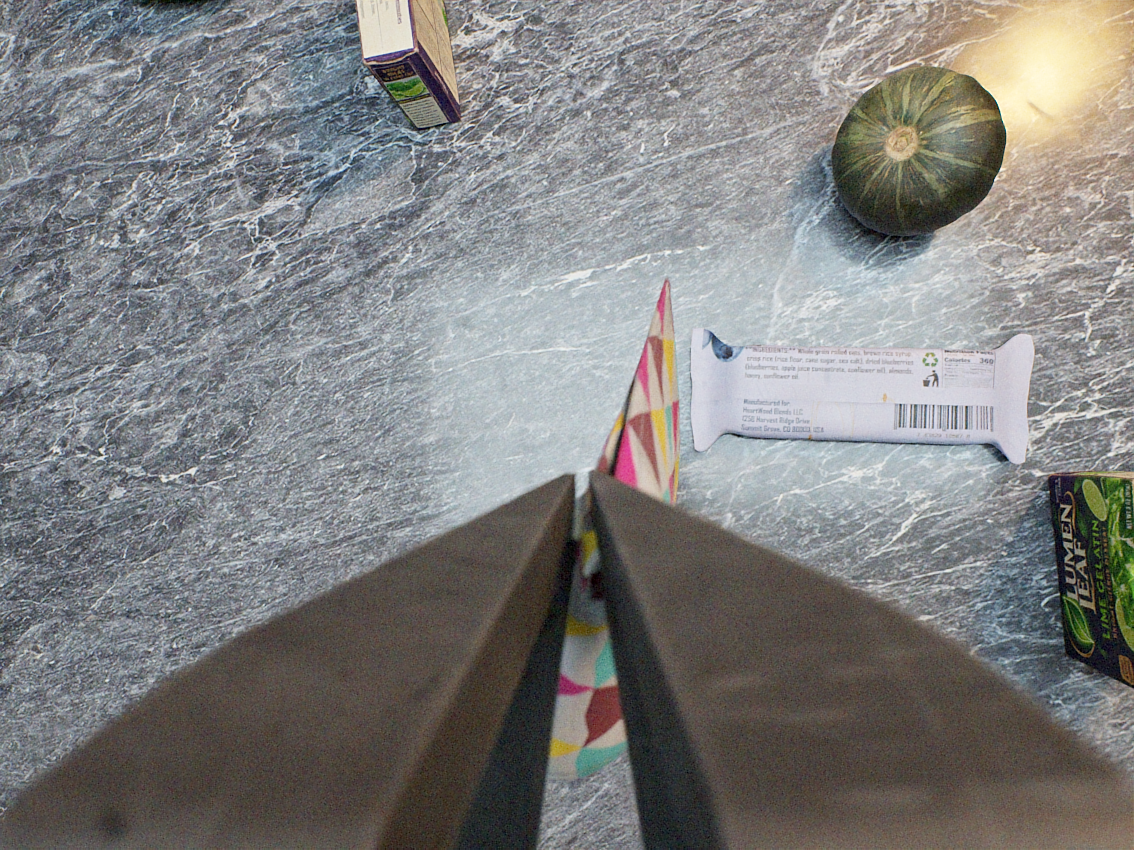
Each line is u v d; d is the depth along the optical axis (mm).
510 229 421
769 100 406
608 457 126
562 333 415
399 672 52
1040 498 381
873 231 396
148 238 449
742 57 409
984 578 382
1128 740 371
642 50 416
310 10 442
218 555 435
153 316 446
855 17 402
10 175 463
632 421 135
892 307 394
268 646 56
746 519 398
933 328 391
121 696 439
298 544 429
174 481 440
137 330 447
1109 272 381
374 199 432
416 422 423
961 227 391
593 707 128
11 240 461
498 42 427
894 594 387
